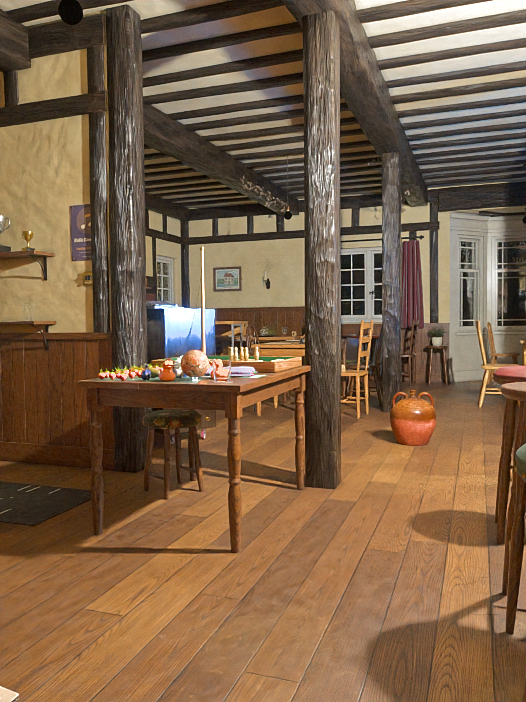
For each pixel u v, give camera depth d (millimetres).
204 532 2802
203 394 2570
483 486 3514
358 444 4743
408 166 6853
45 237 4112
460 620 1956
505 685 1607
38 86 4075
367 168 7913
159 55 4463
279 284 10161
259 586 2225
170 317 4717
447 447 4593
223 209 10418
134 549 2602
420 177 8175
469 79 5075
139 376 2818
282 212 9726
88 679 1657
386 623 1943
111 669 1703
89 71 3922
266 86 5066
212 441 4930
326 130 3414
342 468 3981
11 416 4282
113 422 3974
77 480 3757
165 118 5792
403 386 8812
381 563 2421
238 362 3094
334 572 2340
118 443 3965
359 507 3148
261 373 3009
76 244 4027
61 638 1874
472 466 3993
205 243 10579
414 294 9284
